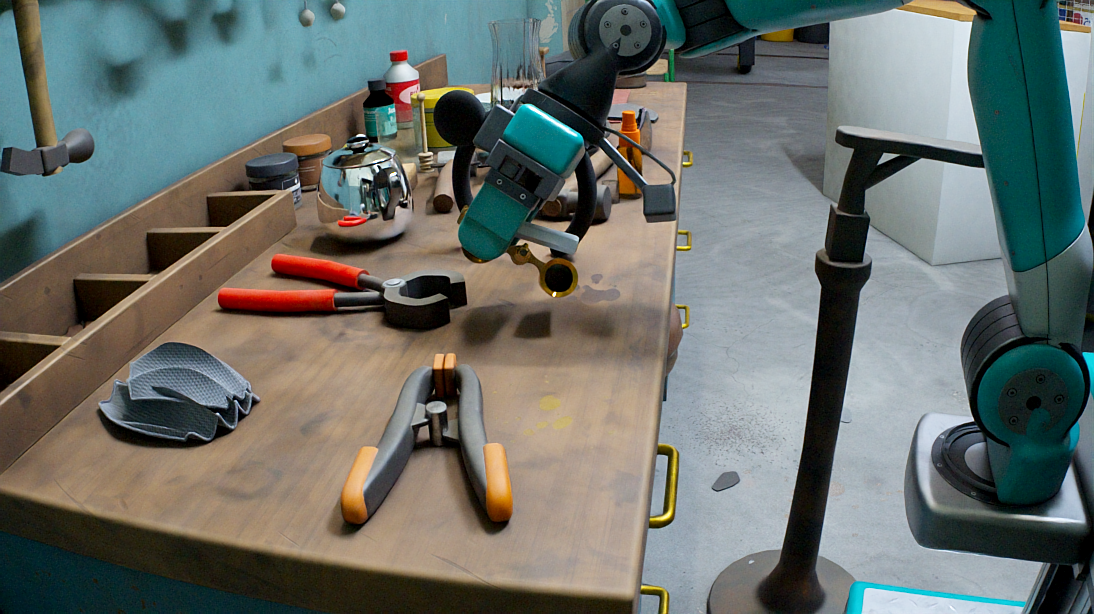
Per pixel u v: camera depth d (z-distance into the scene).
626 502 0.426
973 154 0.759
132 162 0.770
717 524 1.303
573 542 0.399
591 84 0.561
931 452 0.672
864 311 2.008
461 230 0.578
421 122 1.048
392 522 0.419
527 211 0.571
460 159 0.756
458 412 0.482
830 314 0.879
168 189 0.816
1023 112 0.489
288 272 0.750
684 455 1.493
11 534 0.495
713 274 2.279
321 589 0.402
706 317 2.027
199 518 0.422
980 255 2.280
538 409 0.518
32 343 0.544
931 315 1.962
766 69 6.027
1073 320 0.532
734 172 3.255
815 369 0.923
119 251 0.736
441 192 0.894
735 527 1.292
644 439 0.480
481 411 0.482
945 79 2.042
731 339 1.910
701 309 2.071
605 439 0.483
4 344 0.553
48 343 0.541
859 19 2.451
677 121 1.306
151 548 0.422
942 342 1.824
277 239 0.851
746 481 1.404
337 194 0.780
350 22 1.289
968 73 0.529
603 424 0.498
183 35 0.835
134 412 0.519
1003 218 0.539
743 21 0.556
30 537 0.455
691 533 1.288
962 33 1.960
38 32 0.536
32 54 0.536
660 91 1.583
